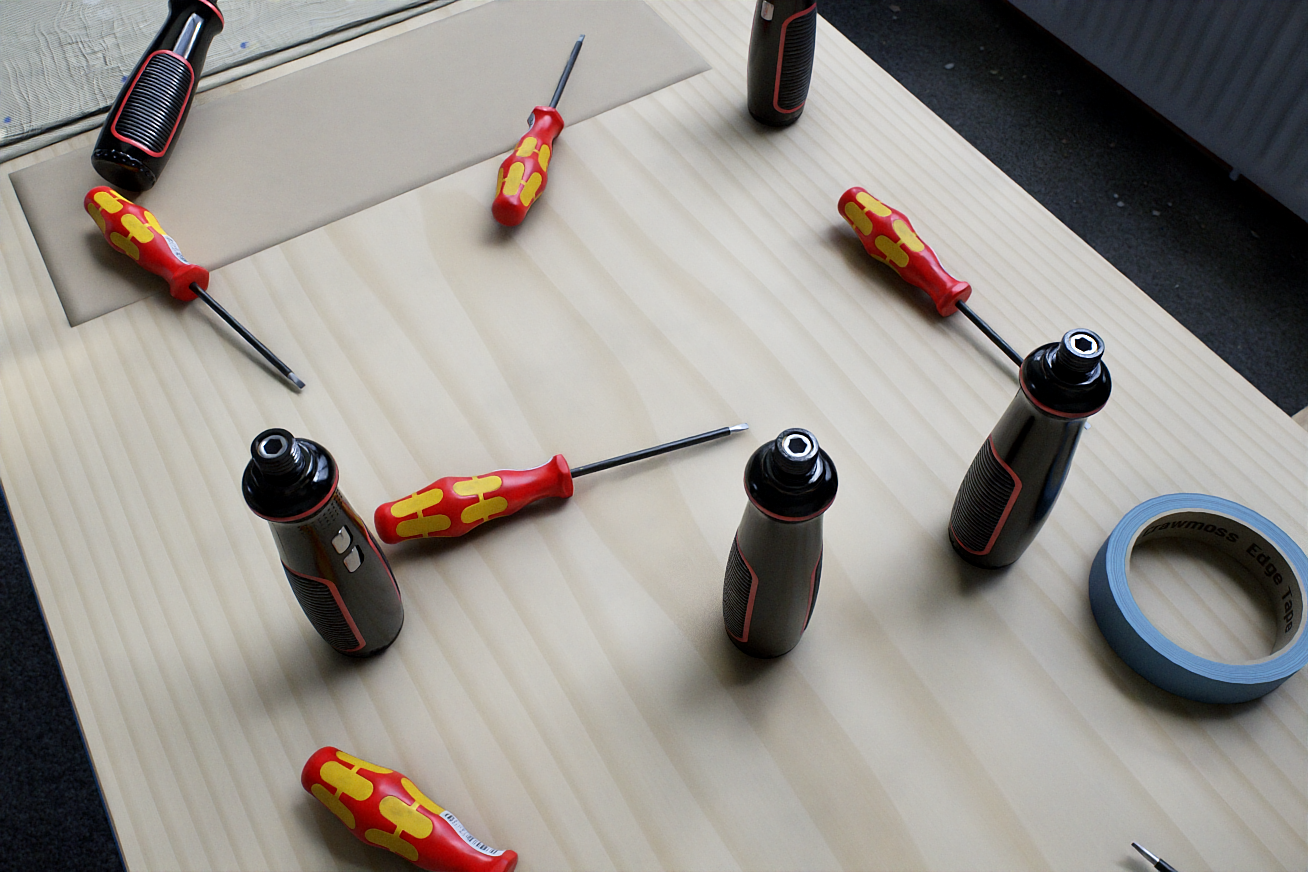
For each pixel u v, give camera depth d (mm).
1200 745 482
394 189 684
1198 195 1748
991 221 666
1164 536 540
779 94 688
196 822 466
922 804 468
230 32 768
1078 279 638
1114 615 498
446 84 742
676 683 500
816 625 515
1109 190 1756
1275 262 1665
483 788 473
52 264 650
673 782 474
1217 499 524
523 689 498
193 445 576
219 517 551
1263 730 486
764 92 690
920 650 508
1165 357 605
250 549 540
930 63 1942
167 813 468
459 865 437
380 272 645
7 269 648
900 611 519
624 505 553
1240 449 570
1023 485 466
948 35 1987
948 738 484
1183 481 559
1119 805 467
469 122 720
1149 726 487
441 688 499
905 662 505
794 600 452
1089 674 501
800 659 506
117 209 634
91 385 599
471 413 586
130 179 668
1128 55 1698
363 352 611
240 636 514
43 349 613
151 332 620
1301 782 473
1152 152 1806
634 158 699
